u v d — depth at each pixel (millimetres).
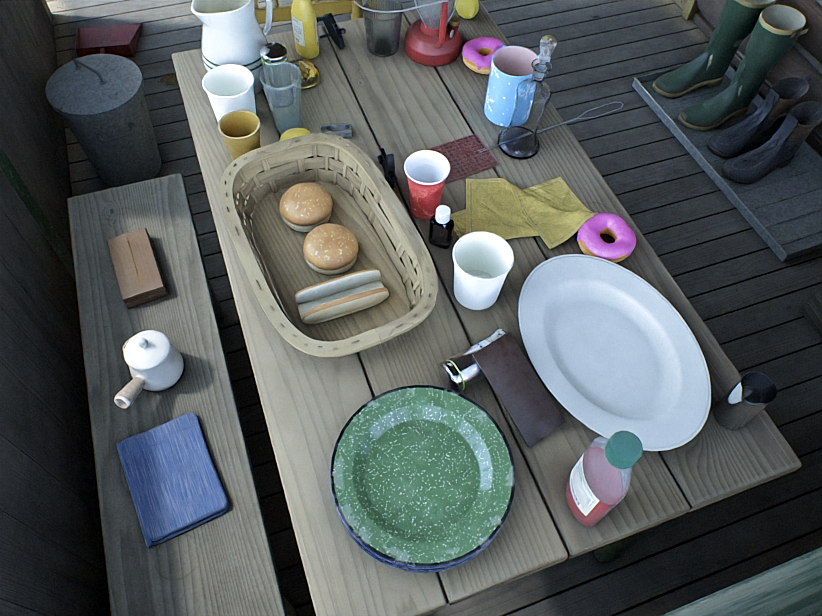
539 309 1077
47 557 1214
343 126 1304
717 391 1030
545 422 978
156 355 1250
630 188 2280
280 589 1133
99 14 2733
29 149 1843
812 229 2196
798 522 1667
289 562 1583
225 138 1183
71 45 2619
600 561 1596
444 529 871
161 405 1307
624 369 1039
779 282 2077
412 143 1312
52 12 2733
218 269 2046
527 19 2803
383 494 895
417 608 850
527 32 2746
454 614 1530
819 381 1889
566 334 1071
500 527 856
